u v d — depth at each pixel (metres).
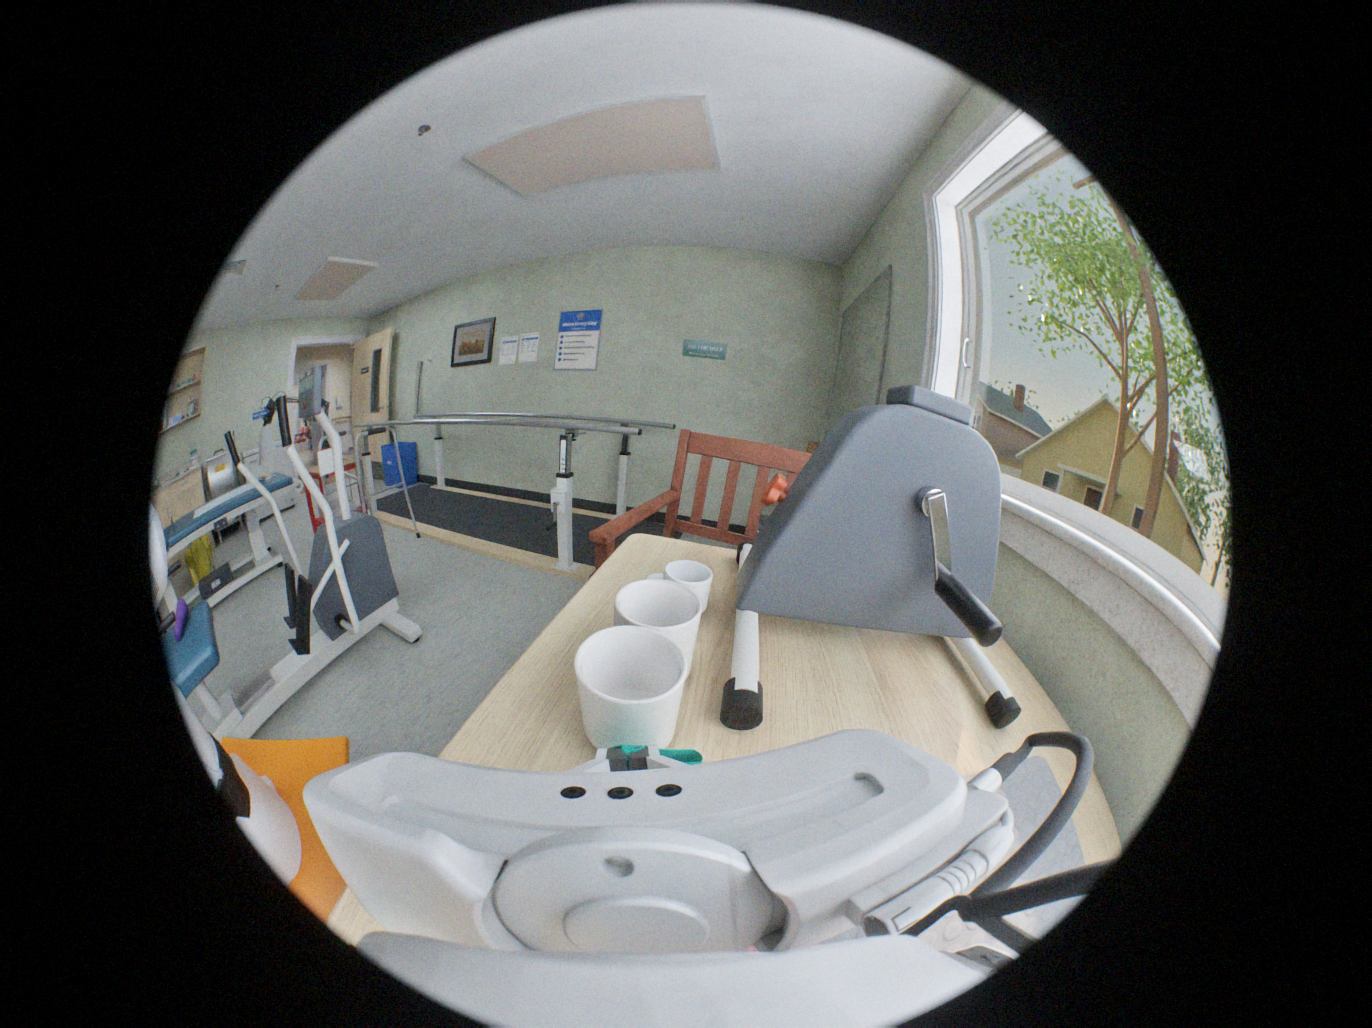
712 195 1.229
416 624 1.077
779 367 2.234
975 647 0.323
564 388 2.542
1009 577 0.462
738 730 0.259
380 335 2.351
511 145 0.571
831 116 0.407
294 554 0.707
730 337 2.209
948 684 0.310
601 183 1.099
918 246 0.745
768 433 2.431
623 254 2.042
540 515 2.544
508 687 0.261
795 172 0.881
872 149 0.531
